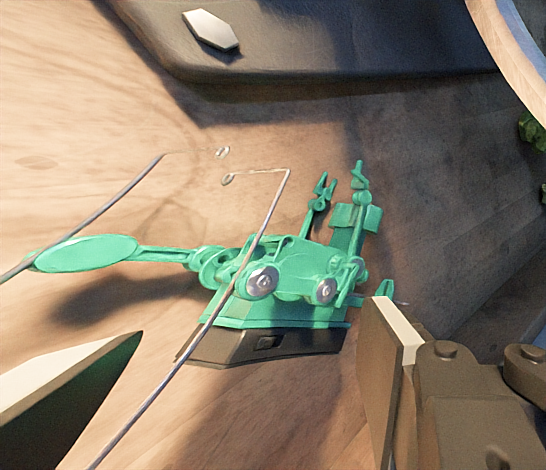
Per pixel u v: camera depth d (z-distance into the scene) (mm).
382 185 270
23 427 62
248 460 209
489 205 380
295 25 205
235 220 196
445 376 56
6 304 164
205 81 184
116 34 178
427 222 306
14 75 166
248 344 145
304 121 226
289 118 219
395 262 277
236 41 180
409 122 294
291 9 204
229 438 202
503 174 404
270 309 152
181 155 183
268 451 214
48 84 168
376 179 266
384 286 212
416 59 275
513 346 70
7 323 164
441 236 319
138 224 175
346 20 229
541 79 197
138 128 177
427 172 308
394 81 283
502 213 400
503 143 406
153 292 178
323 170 234
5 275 149
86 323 171
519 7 441
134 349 79
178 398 188
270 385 211
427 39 285
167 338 182
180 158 183
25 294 165
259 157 206
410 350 68
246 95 203
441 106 326
